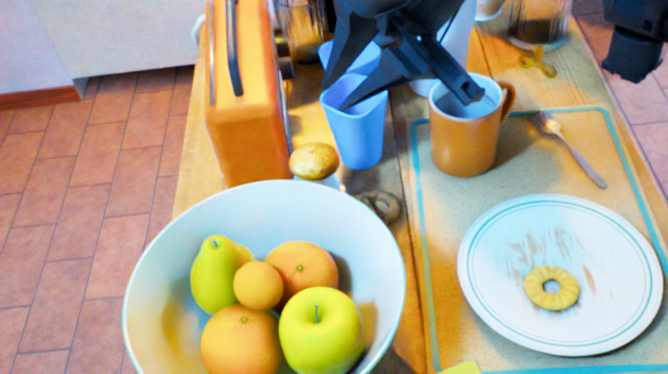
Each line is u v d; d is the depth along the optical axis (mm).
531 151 773
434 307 651
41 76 2374
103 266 1921
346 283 652
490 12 947
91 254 1957
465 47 816
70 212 2081
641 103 2101
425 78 493
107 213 2060
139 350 560
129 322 573
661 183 1880
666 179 1887
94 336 1766
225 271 591
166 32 2255
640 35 801
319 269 608
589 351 584
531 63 865
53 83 2399
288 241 681
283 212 670
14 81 2386
